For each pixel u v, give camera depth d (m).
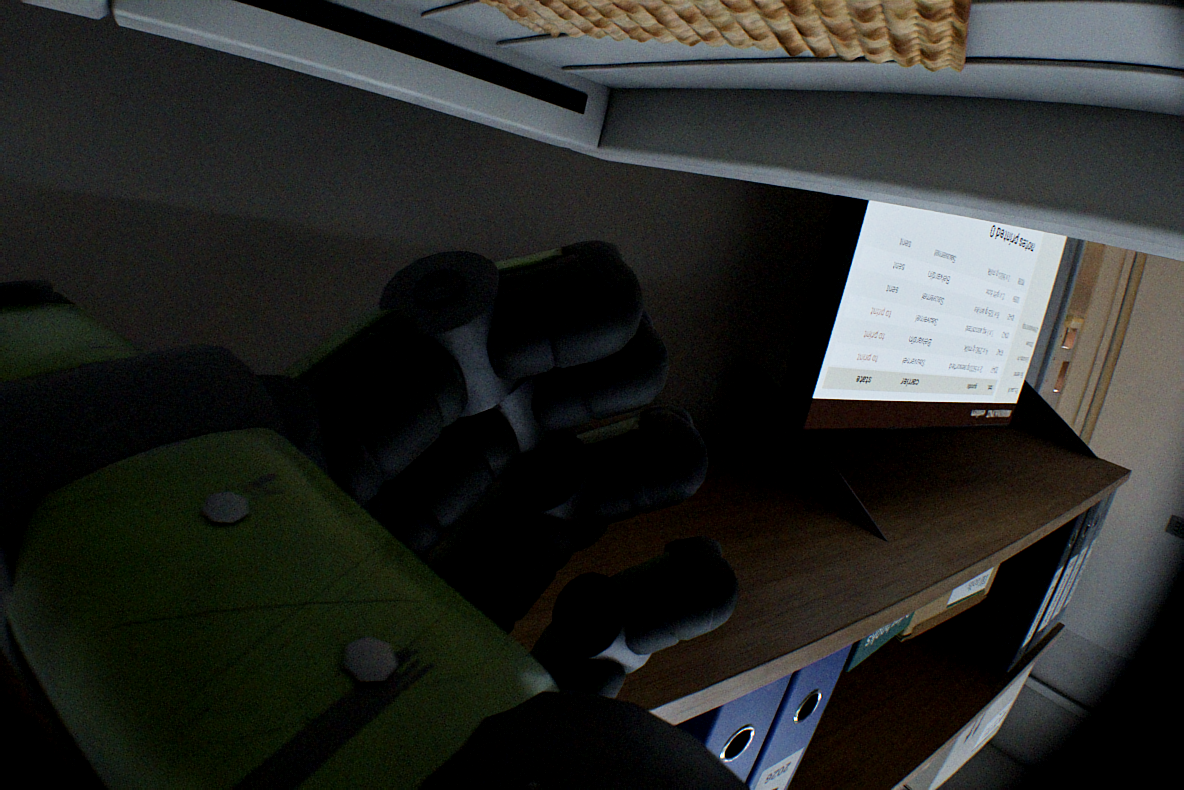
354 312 0.494
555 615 0.092
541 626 0.370
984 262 0.706
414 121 0.483
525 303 0.067
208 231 0.424
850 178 0.258
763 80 0.276
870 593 0.485
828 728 0.787
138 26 0.258
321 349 0.064
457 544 0.087
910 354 0.666
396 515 0.073
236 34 0.261
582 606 0.090
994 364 0.780
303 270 0.465
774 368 0.809
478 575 0.082
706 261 0.694
